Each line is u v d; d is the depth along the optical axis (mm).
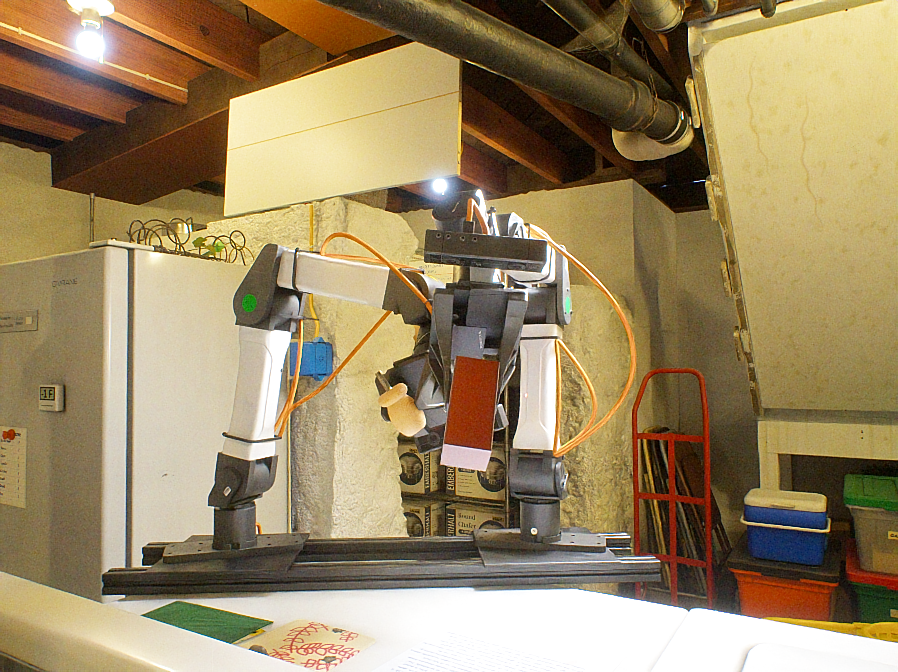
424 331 880
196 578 930
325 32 2057
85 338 1538
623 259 3626
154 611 856
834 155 2197
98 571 1488
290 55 2332
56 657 360
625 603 880
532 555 976
